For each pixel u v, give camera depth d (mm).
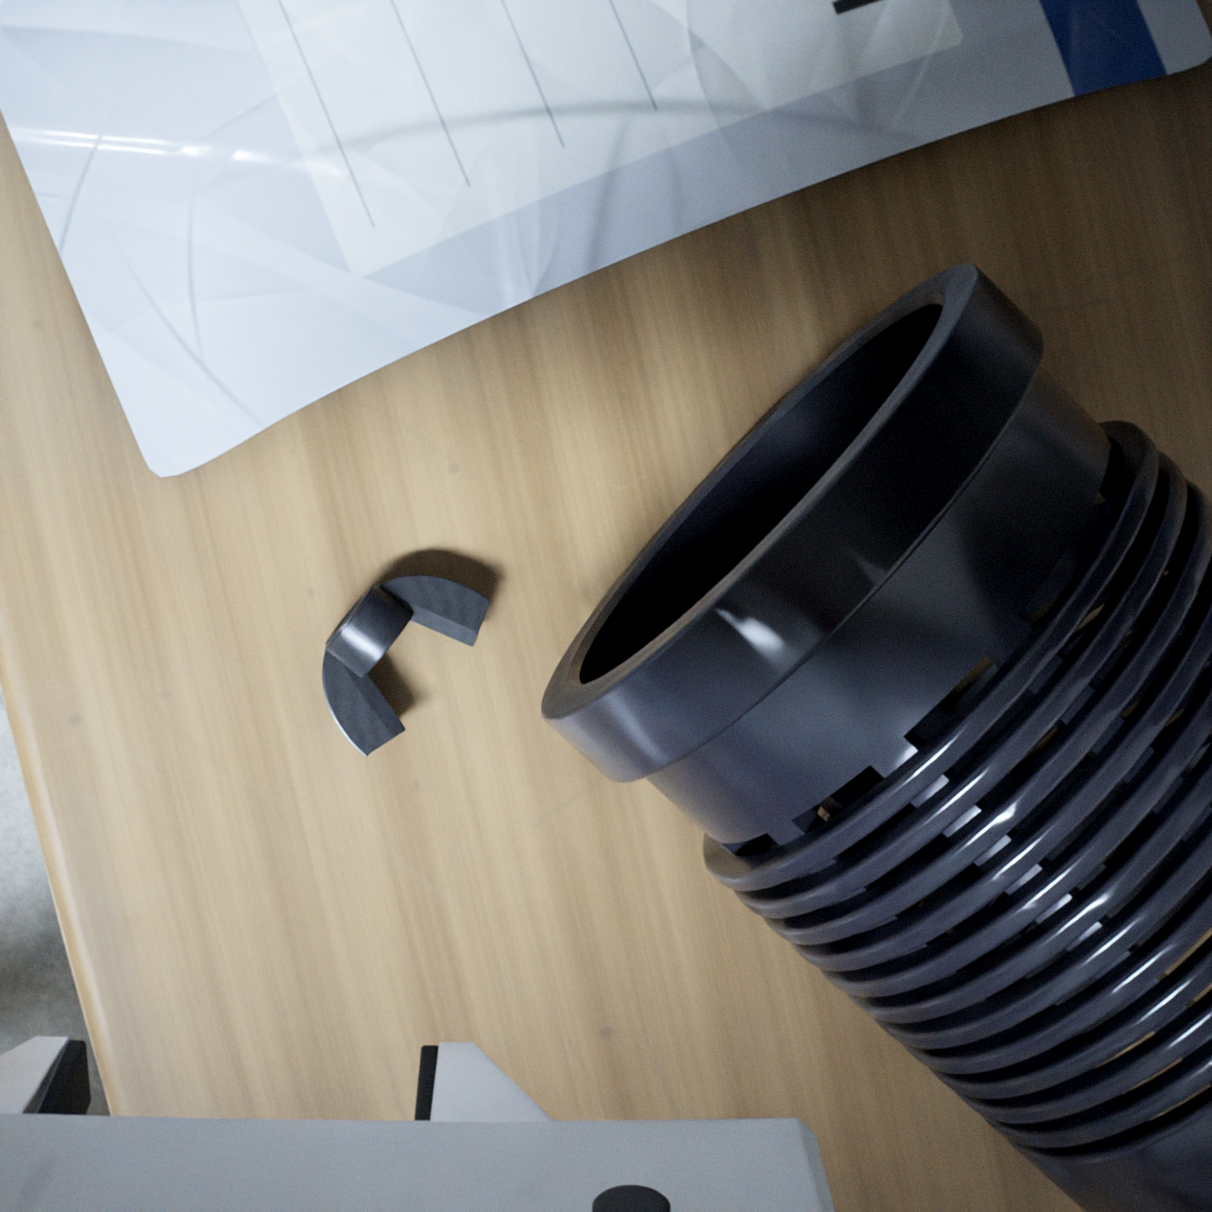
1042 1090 347
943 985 339
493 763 407
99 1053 395
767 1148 167
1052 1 420
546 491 409
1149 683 412
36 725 391
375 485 403
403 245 395
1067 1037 330
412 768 405
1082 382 430
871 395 394
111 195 388
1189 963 324
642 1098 413
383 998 404
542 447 409
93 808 393
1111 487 346
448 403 406
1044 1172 367
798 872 333
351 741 393
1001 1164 427
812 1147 169
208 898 397
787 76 407
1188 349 434
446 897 406
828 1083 420
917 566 314
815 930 343
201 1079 397
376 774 403
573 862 410
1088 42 423
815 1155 168
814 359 419
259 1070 399
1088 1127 341
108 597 394
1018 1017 331
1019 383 324
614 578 412
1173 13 428
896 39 412
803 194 419
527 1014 409
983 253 426
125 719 394
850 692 318
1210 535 337
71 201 387
